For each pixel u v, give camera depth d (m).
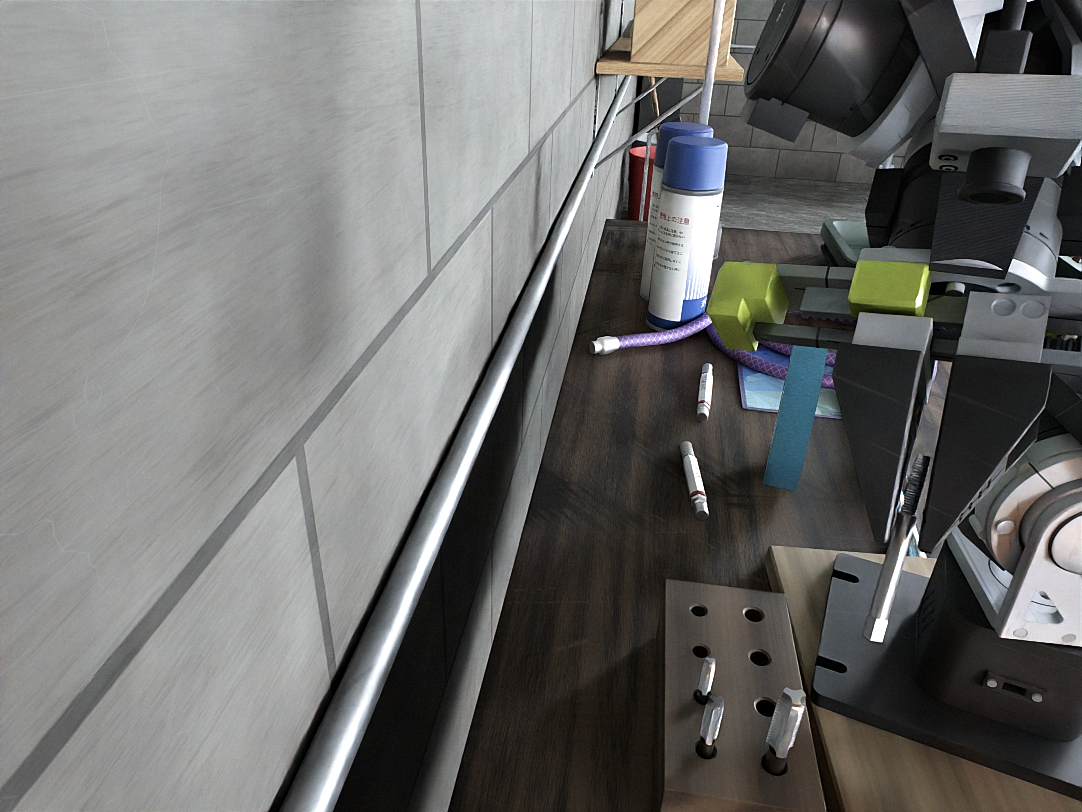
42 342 0.178
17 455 0.174
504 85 0.681
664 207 0.814
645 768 0.388
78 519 0.196
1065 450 0.326
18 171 0.166
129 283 0.206
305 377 0.324
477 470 0.743
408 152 0.431
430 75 0.458
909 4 0.240
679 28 1.564
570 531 0.554
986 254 0.237
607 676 0.439
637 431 0.681
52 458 0.184
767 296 0.276
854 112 0.273
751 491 0.606
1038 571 0.339
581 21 1.257
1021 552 0.348
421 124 0.450
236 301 0.262
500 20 0.637
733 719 0.361
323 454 0.353
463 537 0.707
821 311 0.271
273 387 0.296
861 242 1.146
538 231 1.001
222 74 0.240
